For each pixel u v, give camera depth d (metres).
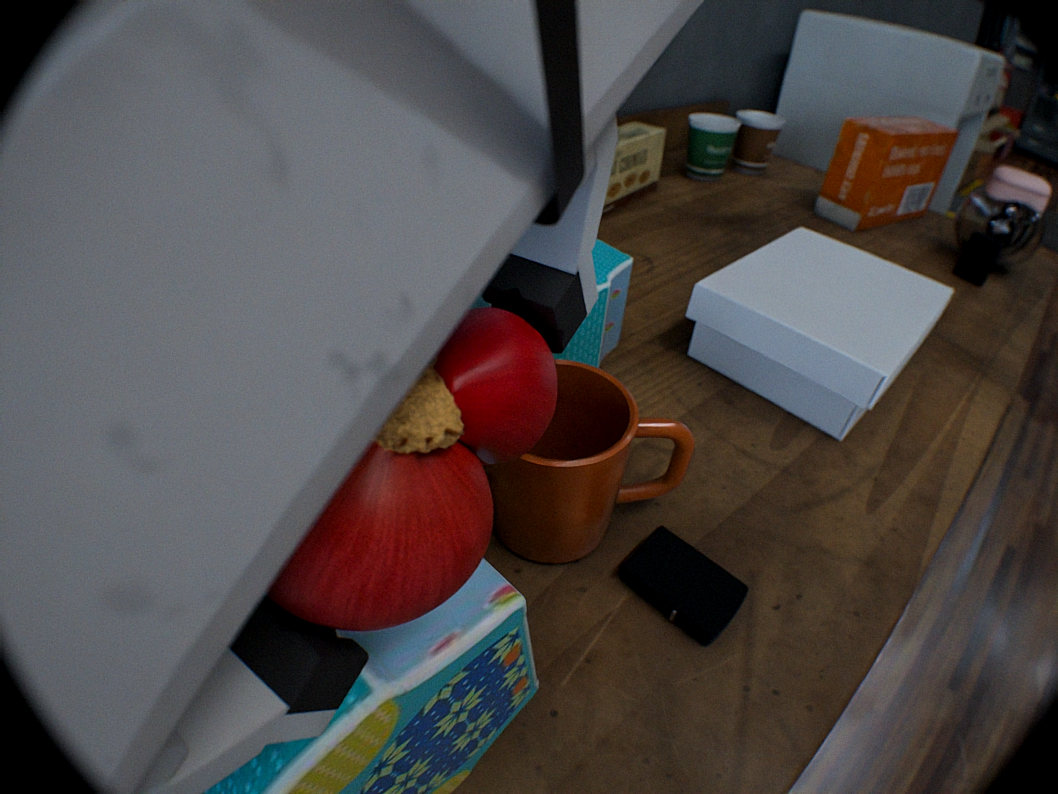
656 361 0.424
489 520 0.086
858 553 0.290
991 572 1.259
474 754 0.189
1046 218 3.608
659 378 0.407
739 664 0.241
